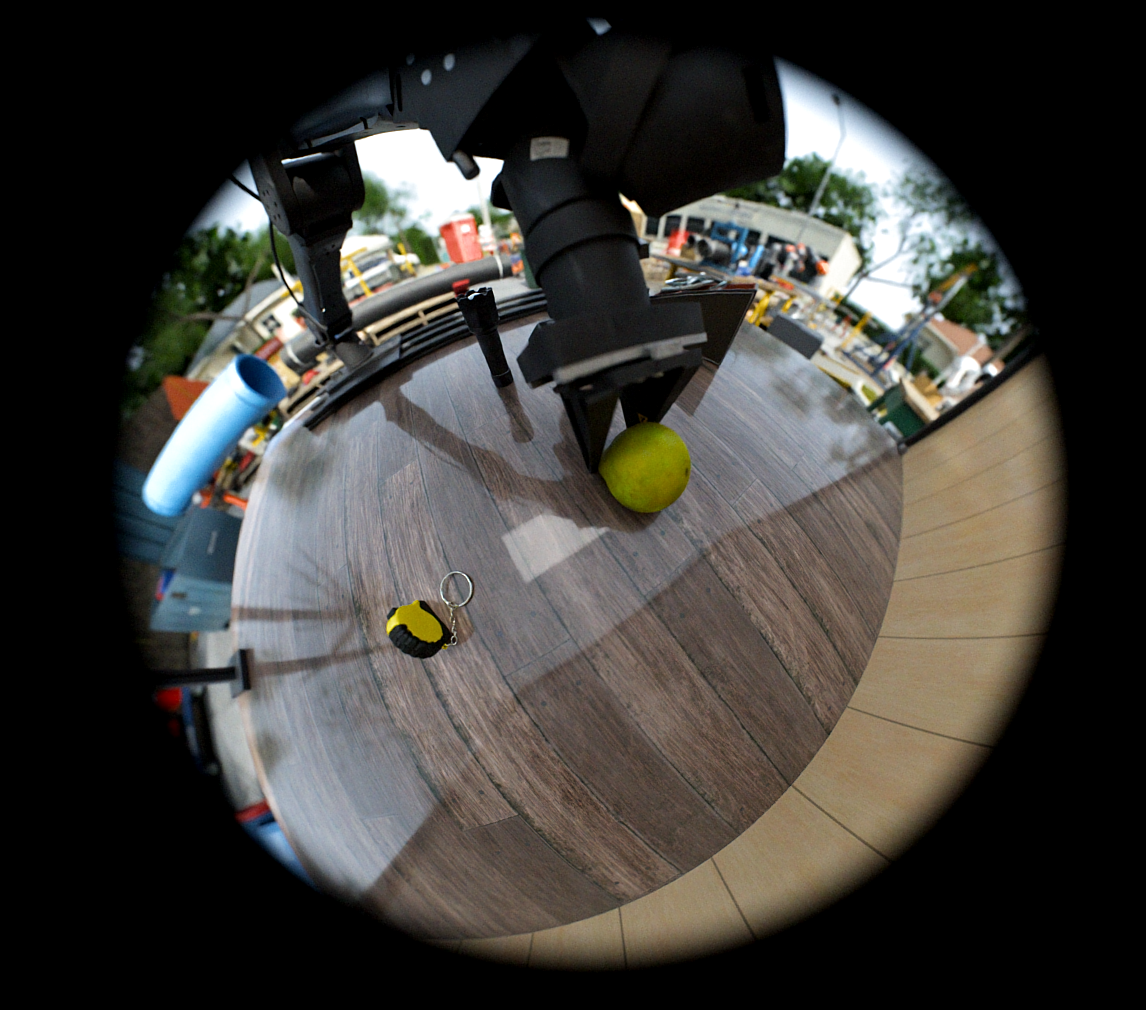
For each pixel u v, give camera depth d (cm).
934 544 9.8
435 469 19.5
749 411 24.1
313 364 135.1
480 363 28.3
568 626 13.7
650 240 249.2
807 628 12.6
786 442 21.9
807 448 21.7
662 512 17.6
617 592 14.8
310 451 21.7
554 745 9.7
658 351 8.3
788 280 154.3
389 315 58.3
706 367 28.4
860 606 12.6
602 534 16.8
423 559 15.4
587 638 13.4
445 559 15.6
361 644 11.6
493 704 10.9
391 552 15.5
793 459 20.7
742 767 8.0
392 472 19.4
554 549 16.2
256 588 11.4
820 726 8.2
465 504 17.8
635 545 16.4
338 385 24.9
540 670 12.3
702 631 13.3
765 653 12.1
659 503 13.4
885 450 23.5
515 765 8.8
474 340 32.7
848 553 15.3
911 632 7.6
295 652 9.6
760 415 23.9
